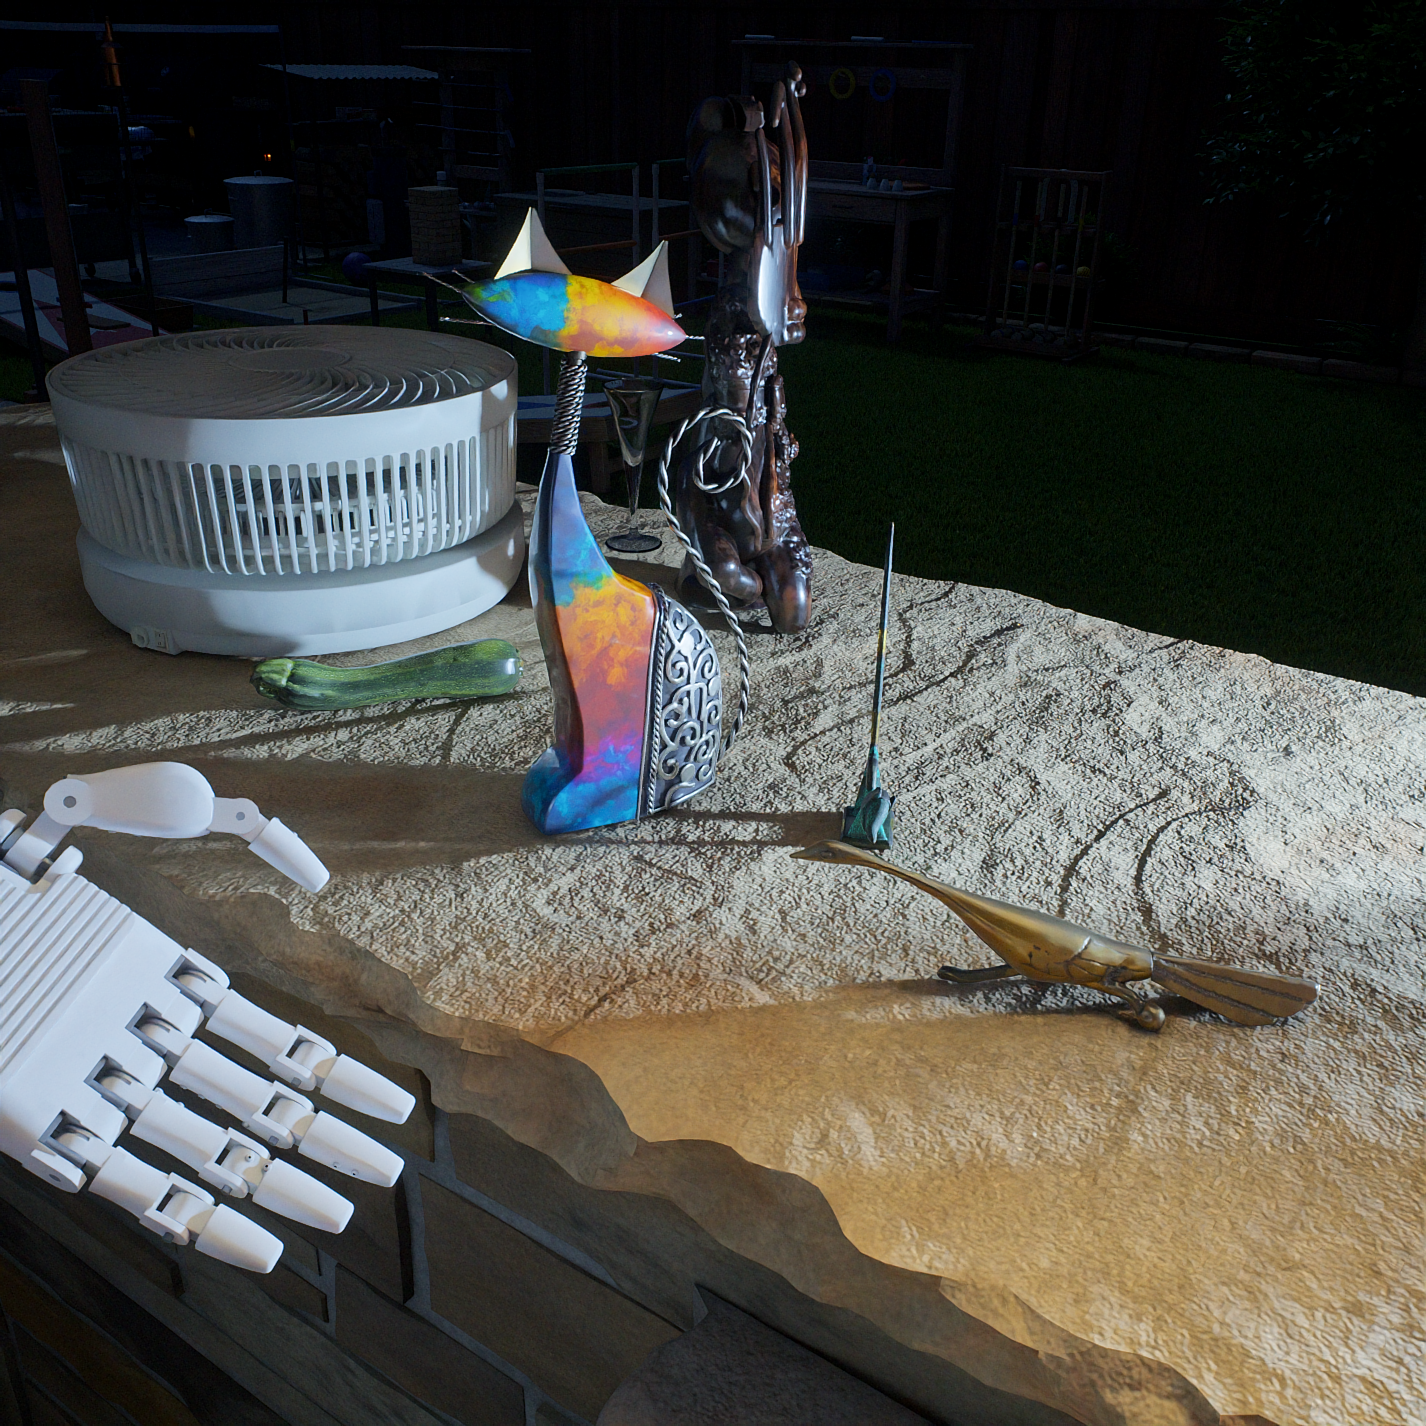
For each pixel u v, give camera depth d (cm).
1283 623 411.6
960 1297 50.9
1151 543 477.3
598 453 511.8
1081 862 77.1
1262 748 90.3
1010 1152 56.7
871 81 789.8
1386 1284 51.1
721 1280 68.7
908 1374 63.5
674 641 76.9
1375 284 775.7
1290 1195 55.0
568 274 67.5
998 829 80.2
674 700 78.1
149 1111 44.0
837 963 68.2
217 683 96.2
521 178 1091.6
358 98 1158.4
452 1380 87.9
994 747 89.7
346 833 78.4
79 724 90.1
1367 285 776.7
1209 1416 46.5
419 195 742.0
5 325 701.6
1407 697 98.0
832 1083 60.3
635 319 69.3
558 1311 78.3
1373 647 392.1
